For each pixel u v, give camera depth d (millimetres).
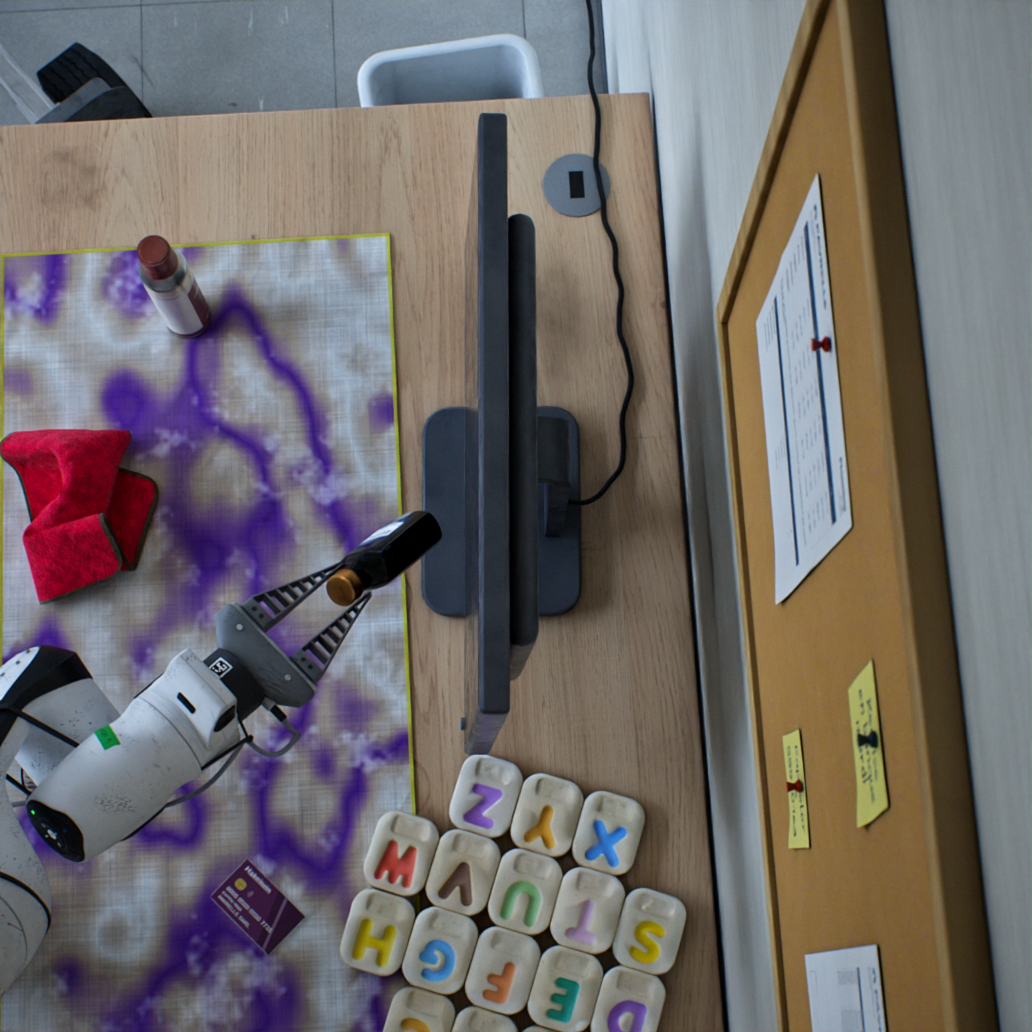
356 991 1921
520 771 1965
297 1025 1913
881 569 945
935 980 875
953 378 833
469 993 1902
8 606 2010
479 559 1605
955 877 831
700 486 1897
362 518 2034
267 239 2106
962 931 826
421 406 2065
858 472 991
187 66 2960
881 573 946
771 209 1237
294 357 2075
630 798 1961
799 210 1128
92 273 2096
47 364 2072
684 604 2017
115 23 2976
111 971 1925
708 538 1851
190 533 2029
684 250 1921
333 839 1956
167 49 2966
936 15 827
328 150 2133
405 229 2112
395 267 2102
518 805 1956
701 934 1938
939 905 830
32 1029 1911
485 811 1955
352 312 2087
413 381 2072
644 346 2082
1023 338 721
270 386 2067
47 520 1981
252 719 1984
